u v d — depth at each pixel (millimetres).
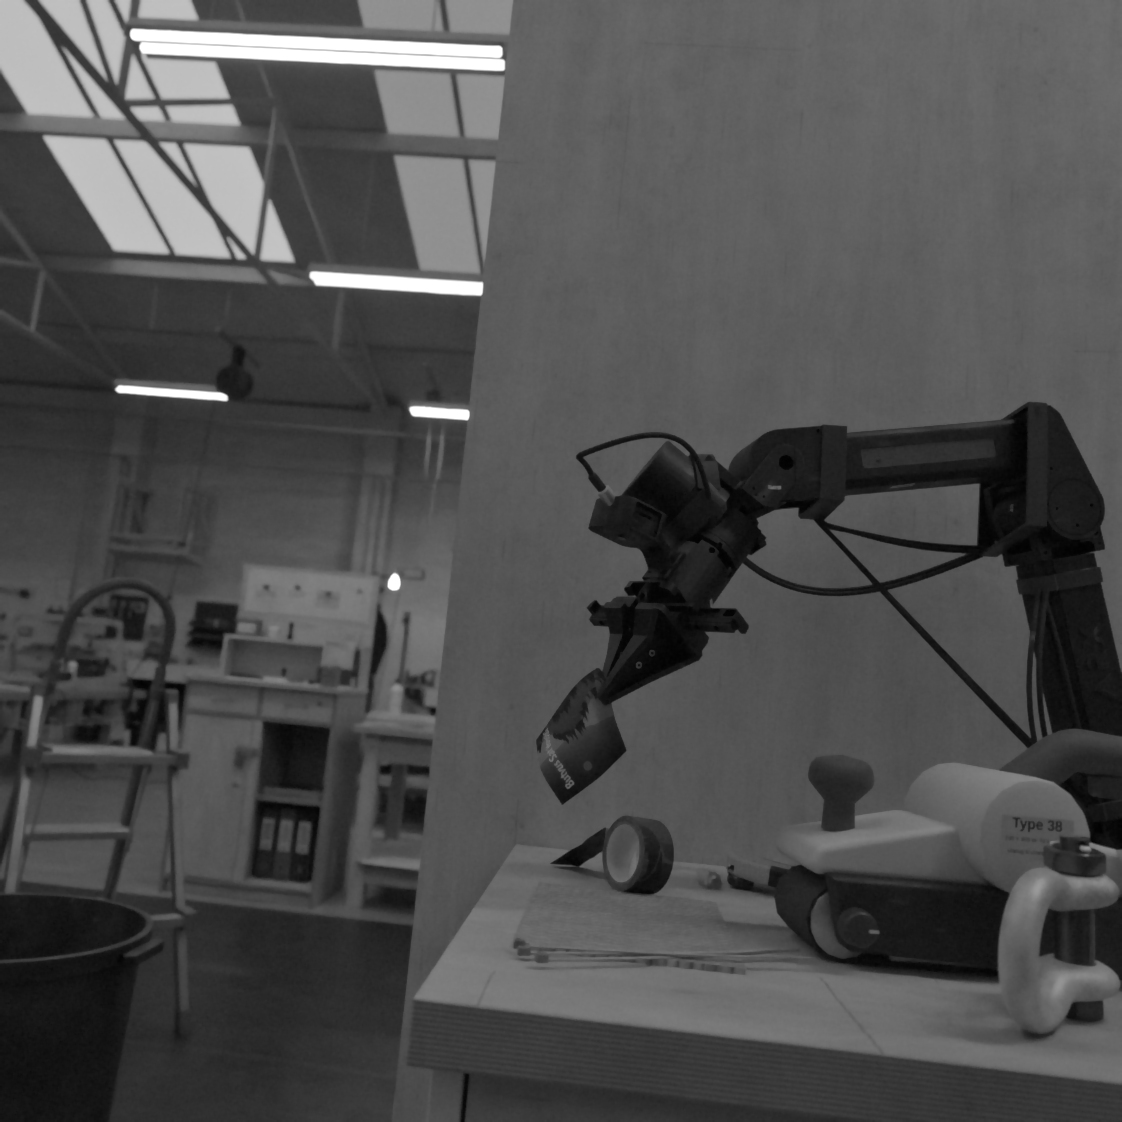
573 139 1138
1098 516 836
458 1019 517
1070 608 840
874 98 1122
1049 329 1074
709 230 1113
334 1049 2760
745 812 1026
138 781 3117
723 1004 557
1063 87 1110
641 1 1156
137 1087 2408
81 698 7694
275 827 4466
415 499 11332
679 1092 505
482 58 3894
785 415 1079
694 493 808
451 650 1067
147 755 2914
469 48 3792
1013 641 1033
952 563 924
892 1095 499
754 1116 527
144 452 11418
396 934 4011
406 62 3897
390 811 5021
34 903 1726
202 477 11522
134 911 1685
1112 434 1055
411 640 10813
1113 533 1041
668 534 825
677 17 1151
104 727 8416
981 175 1103
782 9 1144
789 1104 501
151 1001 2998
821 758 721
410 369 10742
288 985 3262
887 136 1115
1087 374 1065
